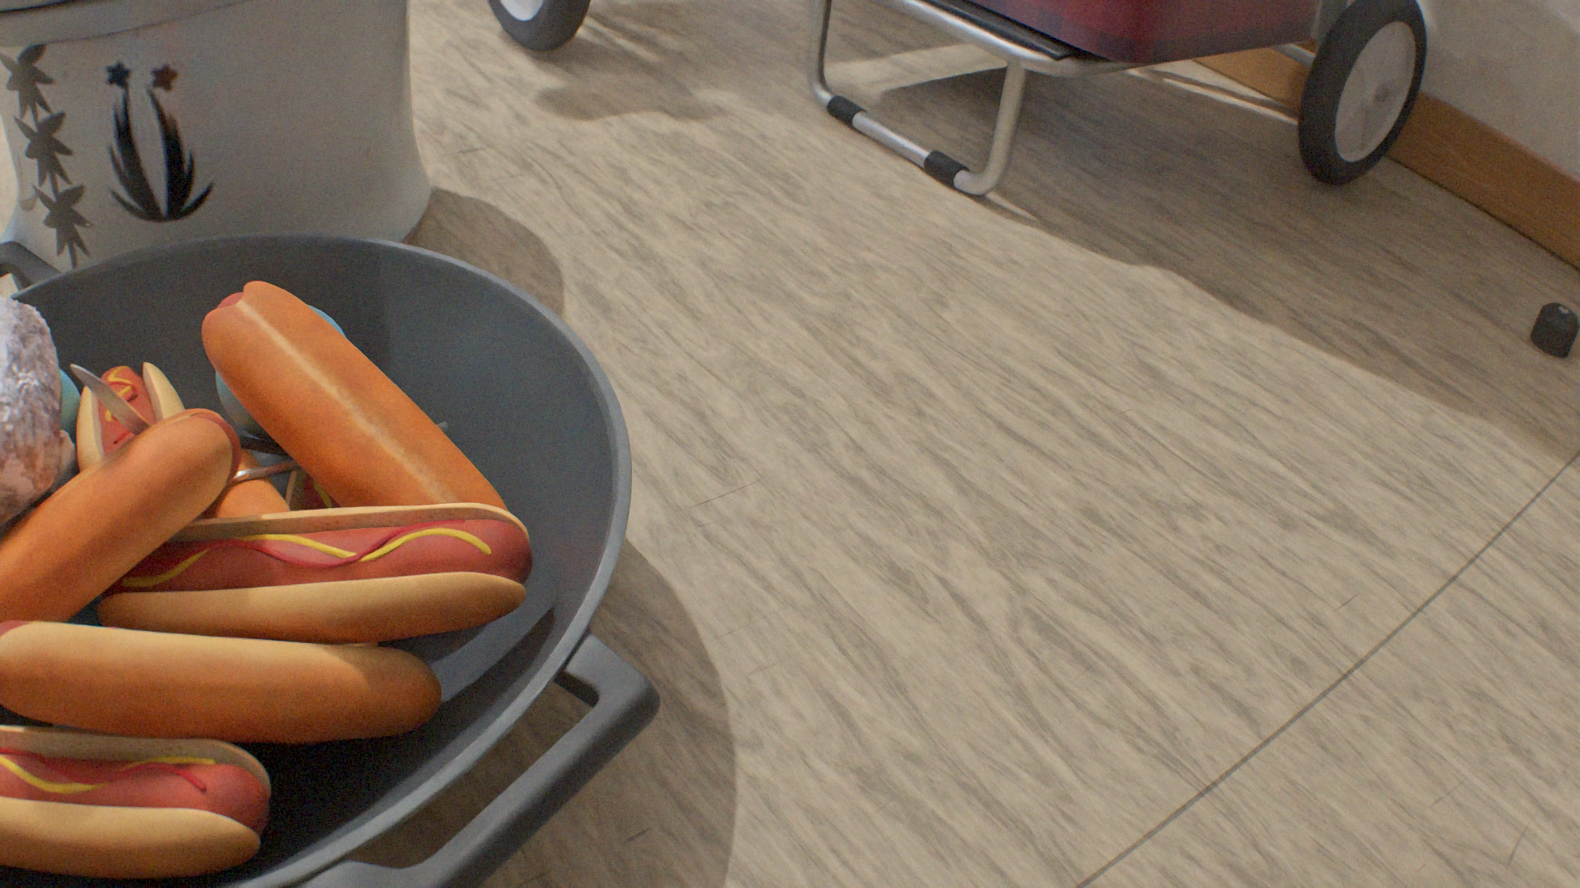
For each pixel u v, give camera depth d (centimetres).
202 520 35.1
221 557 33.9
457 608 33.7
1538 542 52.6
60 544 30.3
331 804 35.0
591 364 43.8
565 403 44.2
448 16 100.2
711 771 40.1
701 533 49.5
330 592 33.1
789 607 46.5
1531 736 42.7
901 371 59.9
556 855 36.9
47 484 32.5
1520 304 72.8
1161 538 51.2
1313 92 75.2
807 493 52.0
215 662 30.5
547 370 45.5
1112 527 51.6
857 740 41.6
